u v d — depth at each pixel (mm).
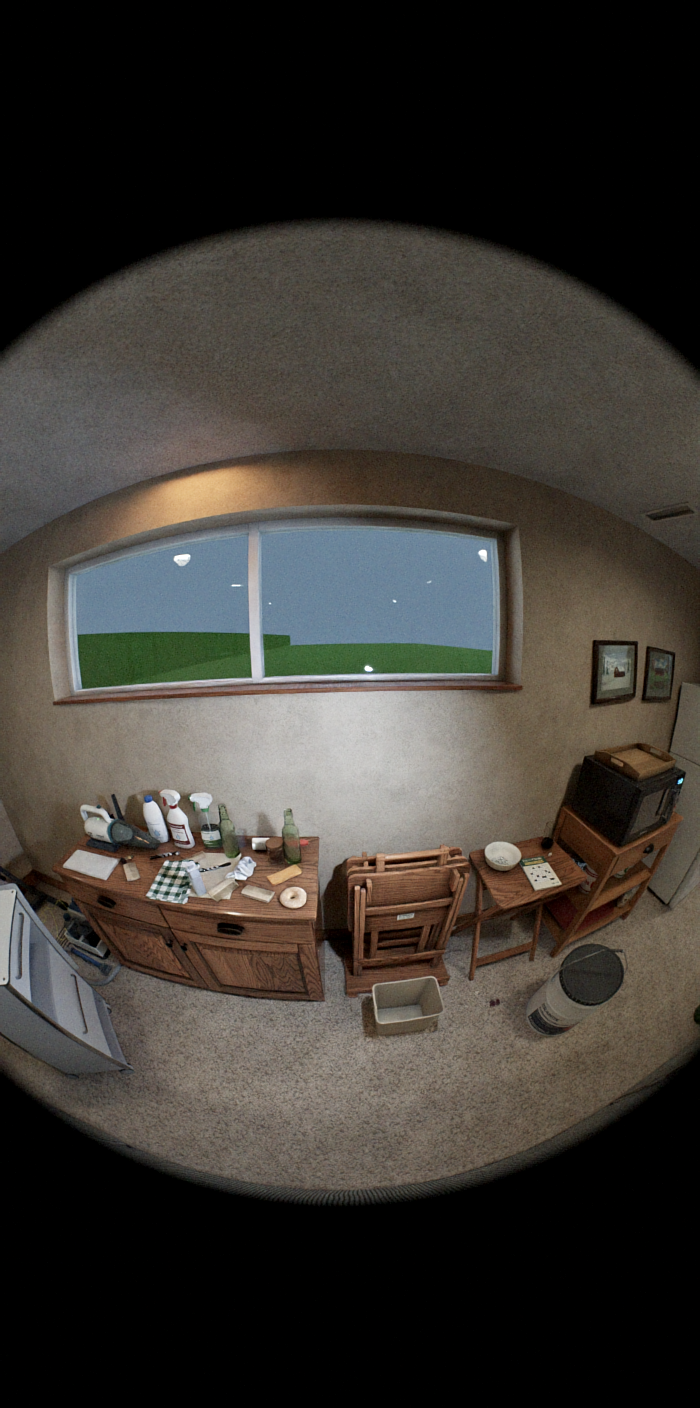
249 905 810
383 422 675
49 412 231
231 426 640
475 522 988
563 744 1162
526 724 1129
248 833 1206
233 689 1070
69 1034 255
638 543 918
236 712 1079
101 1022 525
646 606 1005
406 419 647
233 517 946
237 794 1159
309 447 830
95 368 185
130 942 864
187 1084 422
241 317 203
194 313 151
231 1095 428
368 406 593
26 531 770
